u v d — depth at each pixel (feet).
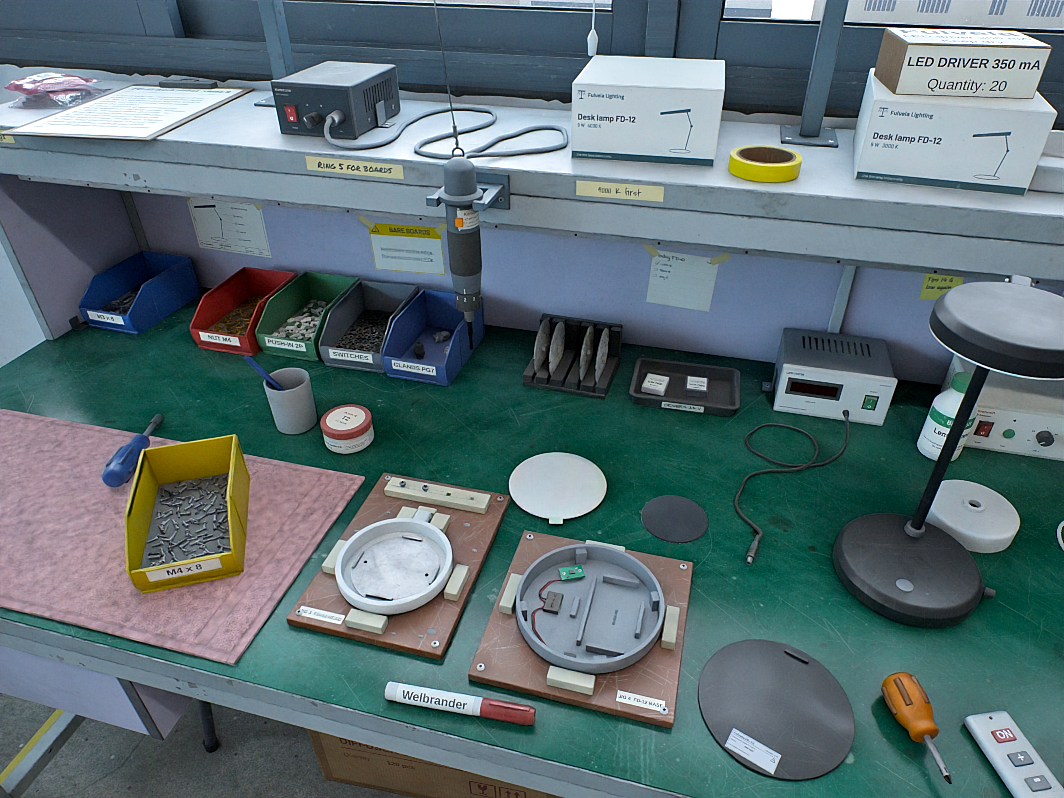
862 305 3.486
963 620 2.431
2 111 3.423
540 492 2.921
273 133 3.119
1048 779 1.970
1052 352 1.745
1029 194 2.503
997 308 1.911
